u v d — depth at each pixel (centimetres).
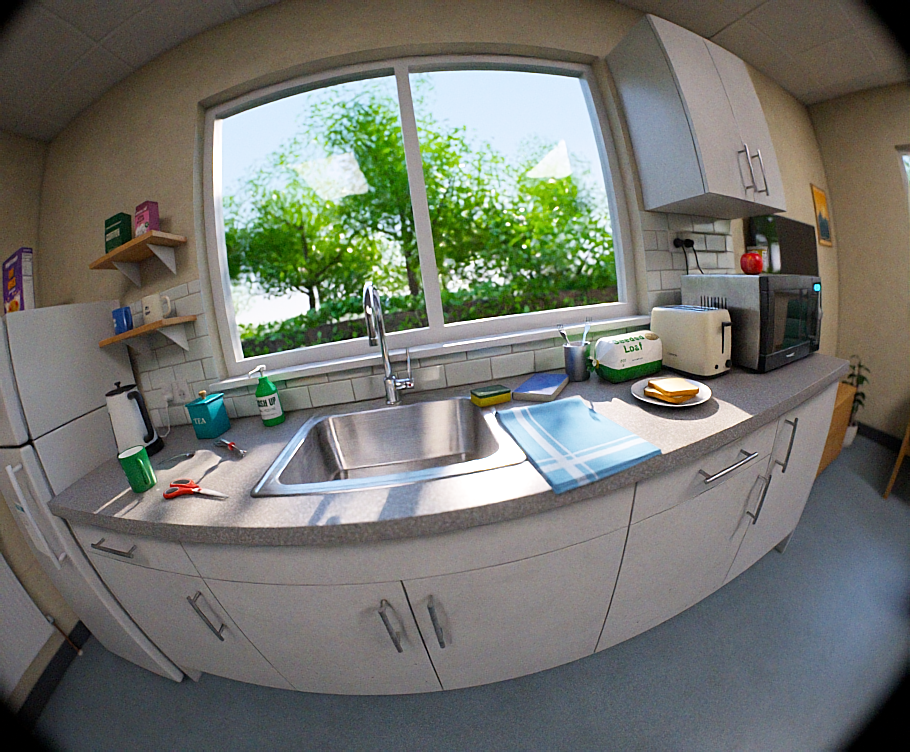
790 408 50.6
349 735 55.1
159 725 34.0
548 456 53.5
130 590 49.3
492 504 45.0
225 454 71.1
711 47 54.3
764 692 29.8
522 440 60.4
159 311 79.4
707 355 70.6
